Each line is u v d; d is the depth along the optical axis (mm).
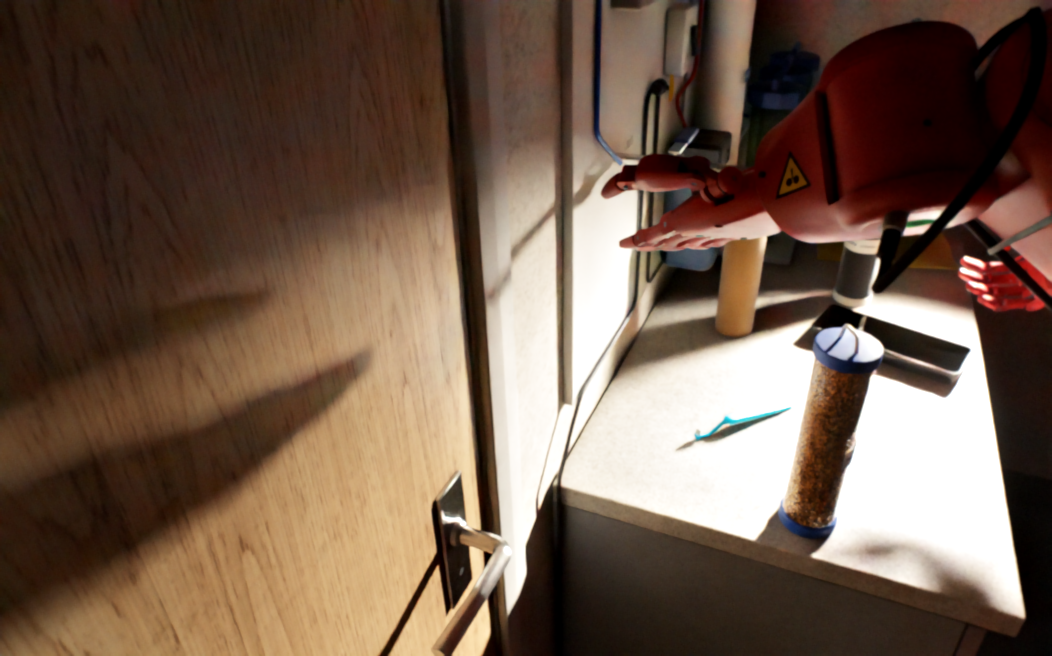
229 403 378
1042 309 1770
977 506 866
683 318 1258
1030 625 1706
